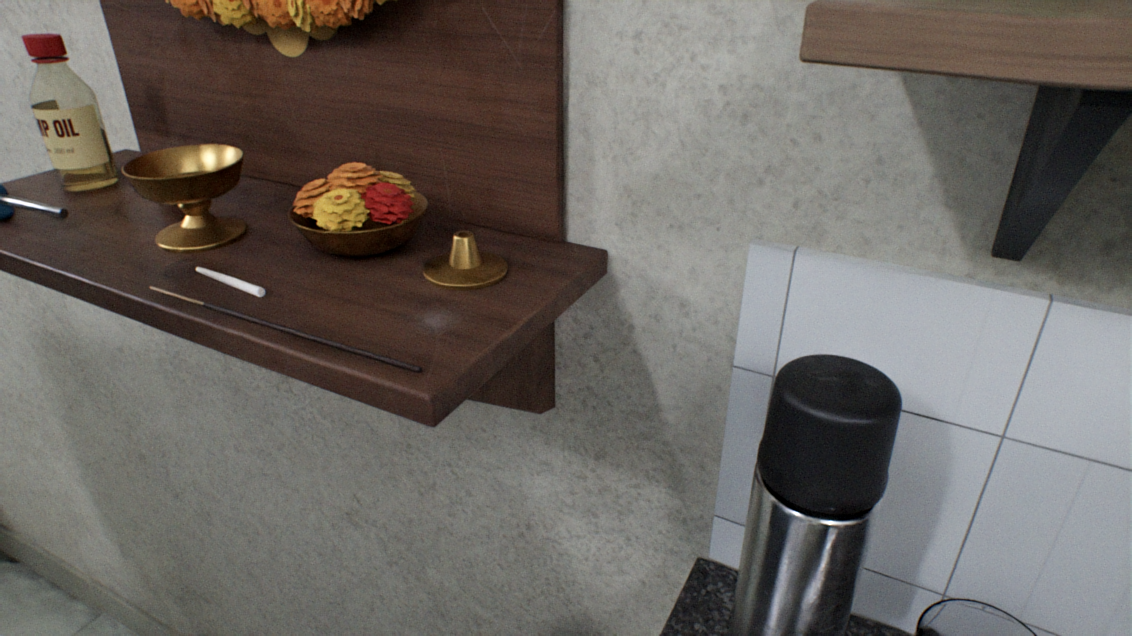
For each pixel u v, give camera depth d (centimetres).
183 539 122.1
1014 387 45.5
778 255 49.2
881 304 47.3
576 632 80.4
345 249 53.0
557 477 71.1
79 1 74.8
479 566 83.9
